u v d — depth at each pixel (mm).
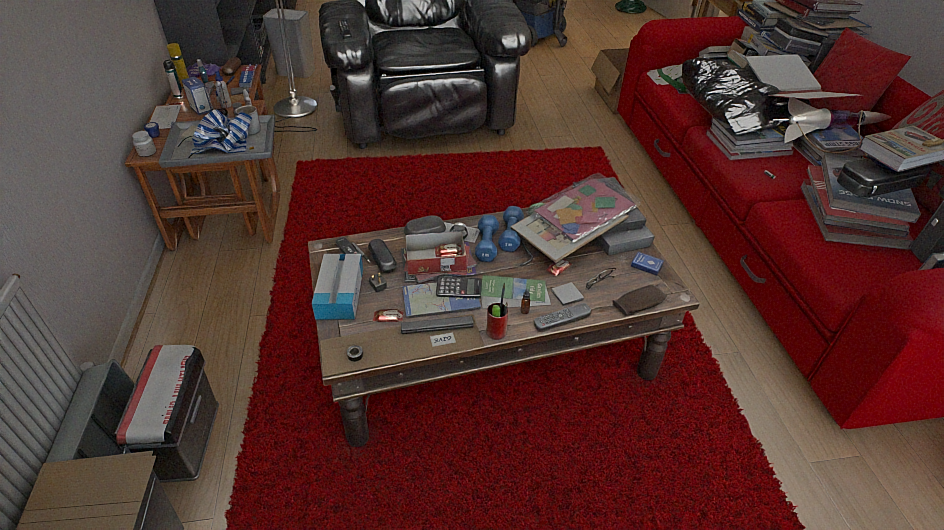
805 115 2506
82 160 2088
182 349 1891
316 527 1746
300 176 3124
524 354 1861
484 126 3622
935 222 1998
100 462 1540
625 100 3510
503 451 1943
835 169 2245
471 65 3271
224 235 2800
